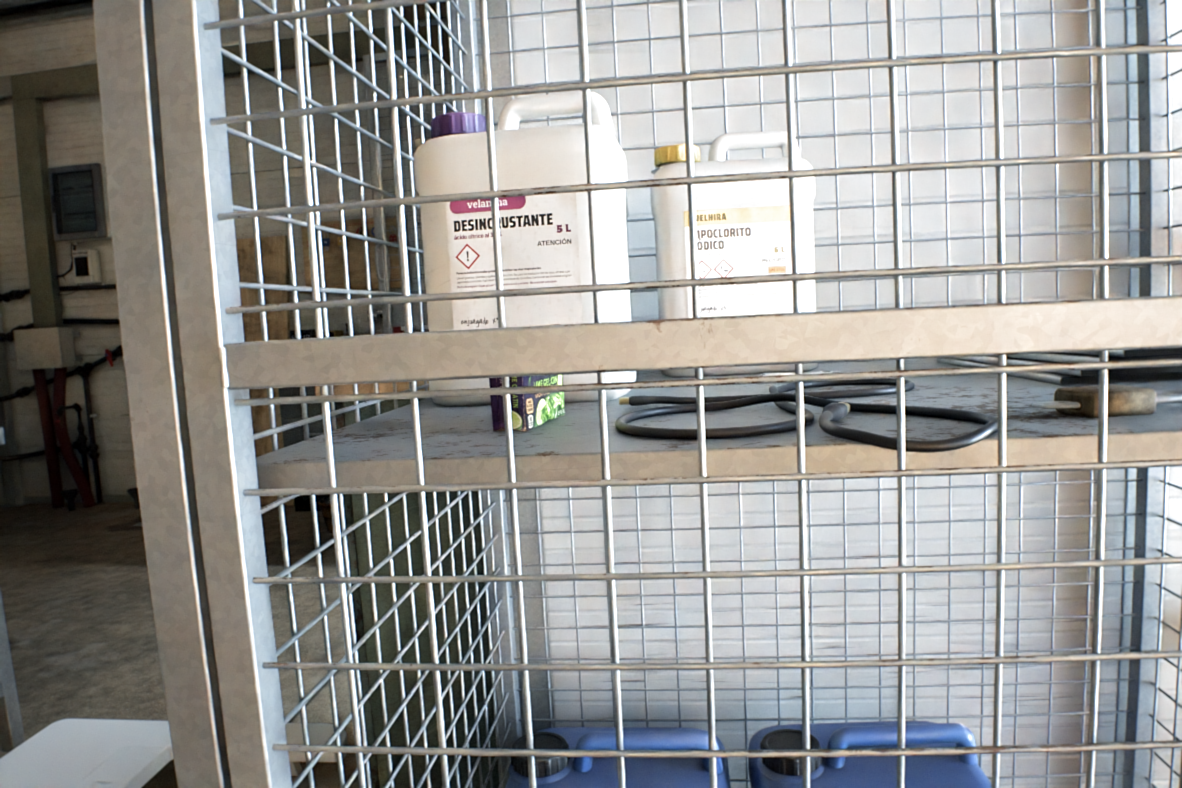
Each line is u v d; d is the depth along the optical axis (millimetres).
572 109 751
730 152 1152
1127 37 1045
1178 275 1104
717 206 917
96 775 1589
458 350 407
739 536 1211
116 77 411
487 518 1195
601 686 1259
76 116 4641
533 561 1247
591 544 1236
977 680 1196
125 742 1723
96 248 4716
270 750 449
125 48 409
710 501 1210
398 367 411
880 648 1169
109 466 4860
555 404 610
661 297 946
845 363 1035
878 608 1201
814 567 1204
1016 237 1123
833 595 1205
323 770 1765
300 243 4579
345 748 446
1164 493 1071
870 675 1213
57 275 4671
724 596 1223
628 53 1152
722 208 917
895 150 385
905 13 1073
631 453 454
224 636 439
